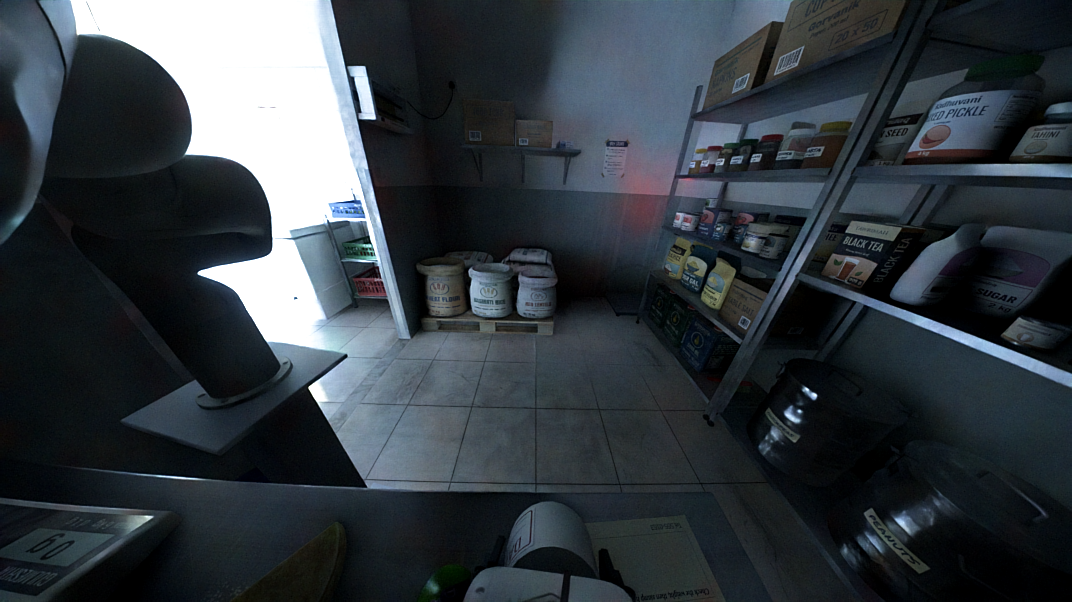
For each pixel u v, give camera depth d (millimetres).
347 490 292
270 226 332
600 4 1724
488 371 1663
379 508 278
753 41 1133
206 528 248
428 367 1672
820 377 936
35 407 416
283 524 258
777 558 839
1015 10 475
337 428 1229
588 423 1328
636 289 2821
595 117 2050
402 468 1076
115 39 136
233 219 283
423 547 249
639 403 1465
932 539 574
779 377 1037
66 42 73
